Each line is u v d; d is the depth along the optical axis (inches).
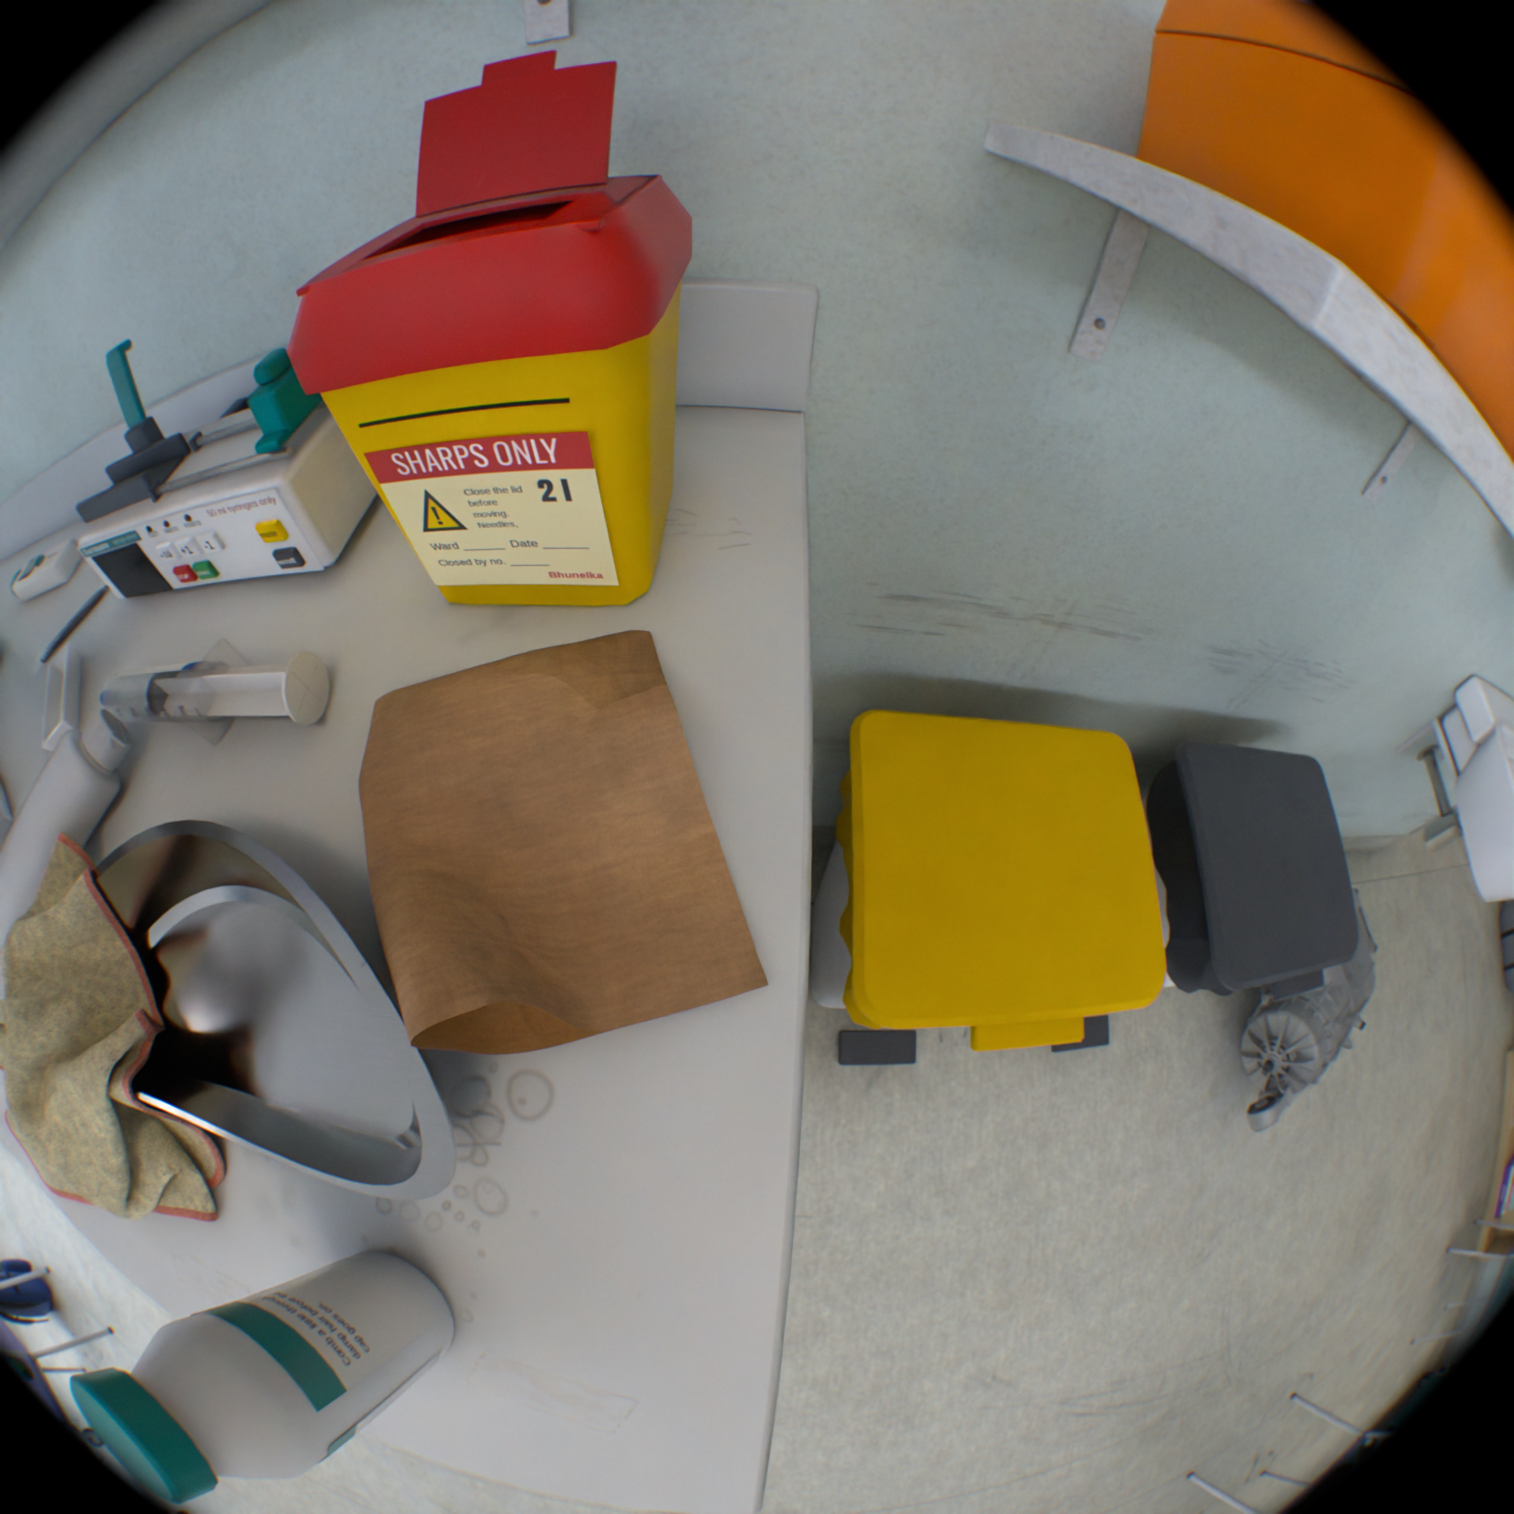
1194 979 20.11
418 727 8.39
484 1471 3.36
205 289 8.36
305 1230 5.22
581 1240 5.79
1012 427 13.80
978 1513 14.93
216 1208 4.98
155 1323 16.02
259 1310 2.56
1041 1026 17.61
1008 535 17.42
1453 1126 22.90
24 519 12.34
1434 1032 31.57
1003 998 17.85
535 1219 5.89
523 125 4.73
